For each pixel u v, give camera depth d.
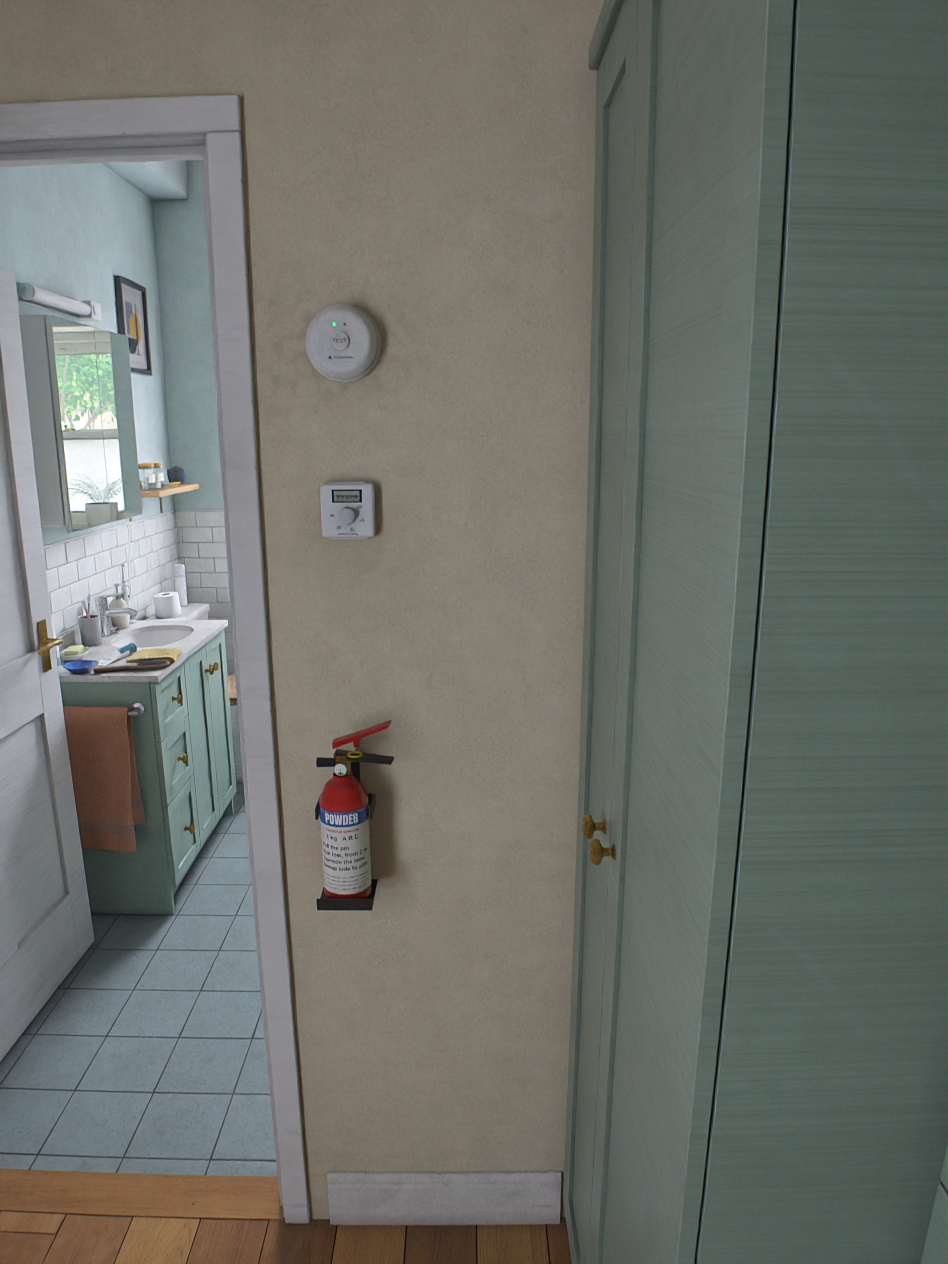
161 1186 1.761
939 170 0.531
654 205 0.867
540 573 1.372
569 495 1.342
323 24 1.179
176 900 2.901
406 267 1.260
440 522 1.352
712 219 0.665
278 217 1.242
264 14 1.175
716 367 0.663
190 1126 1.928
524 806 1.470
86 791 2.613
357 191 1.234
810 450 0.575
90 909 2.810
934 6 0.508
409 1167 1.659
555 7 1.174
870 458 0.576
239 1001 2.376
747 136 0.554
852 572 0.595
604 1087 1.160
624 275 0.996
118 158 1.256
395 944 1.535
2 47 1.181
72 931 2.505
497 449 1.325
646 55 0.853
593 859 1.077
